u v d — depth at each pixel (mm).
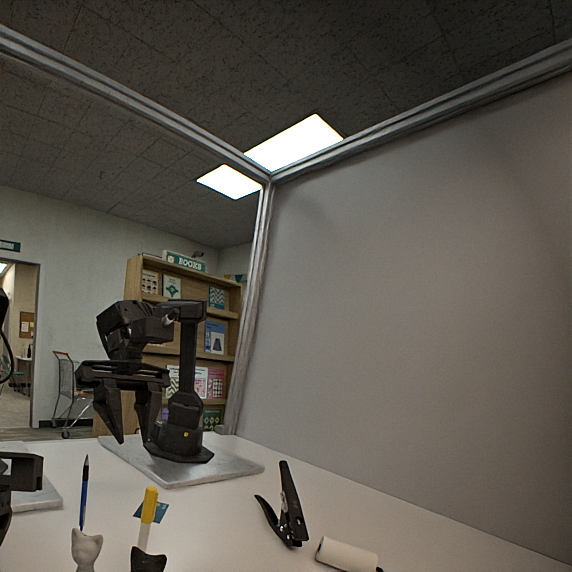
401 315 734
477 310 603
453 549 533
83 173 2720
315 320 945
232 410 1239
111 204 3346
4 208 3114
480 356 605
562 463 506
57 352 3646
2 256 3254
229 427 1259
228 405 1257
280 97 1598
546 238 501
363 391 833
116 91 703
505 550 538
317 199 893
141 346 442
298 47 1287
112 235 3720
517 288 544
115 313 481
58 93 1759
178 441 873
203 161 2341
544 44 1047
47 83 1680
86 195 3170
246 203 2936
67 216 3421
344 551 448
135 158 2410
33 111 1930
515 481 565
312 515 638
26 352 7073
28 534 498
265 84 1526
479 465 616
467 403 631
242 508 650
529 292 530
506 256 553
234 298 2332
